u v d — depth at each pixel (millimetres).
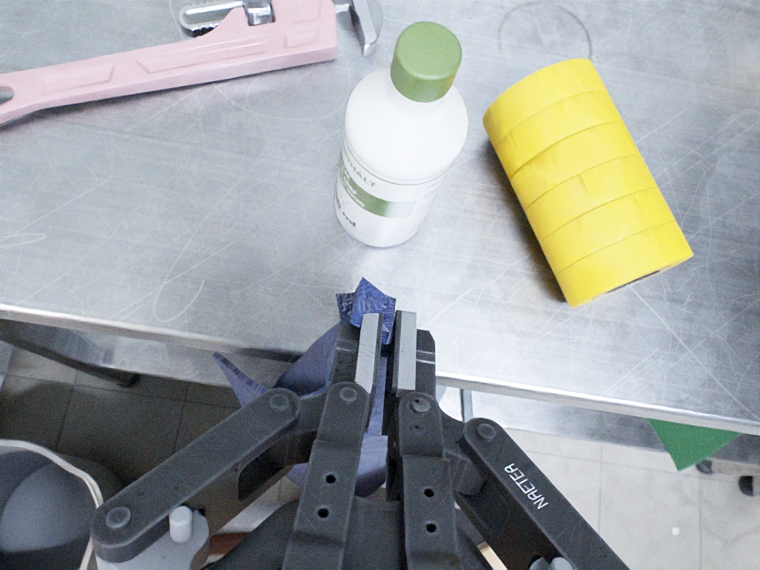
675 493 1261
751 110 478
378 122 296
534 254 428
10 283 384
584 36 478
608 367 414
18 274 386
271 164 423
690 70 481
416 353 205
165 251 400
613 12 487
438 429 176
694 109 473
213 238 406
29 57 423
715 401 416
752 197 459
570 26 479
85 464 1013
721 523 1256
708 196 455
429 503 152
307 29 429
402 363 195
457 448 178
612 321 422
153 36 437
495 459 170
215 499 160
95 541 139
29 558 1097
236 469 159
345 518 145
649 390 413
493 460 170
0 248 389
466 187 435
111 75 408
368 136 301
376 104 296
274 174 422
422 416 178
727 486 1276
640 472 1264
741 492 1277
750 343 430
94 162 410
